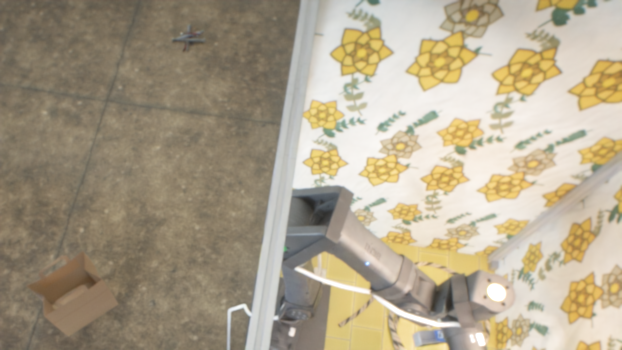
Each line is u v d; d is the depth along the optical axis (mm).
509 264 1027
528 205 892
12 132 2180
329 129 792
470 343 686
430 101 700
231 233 2001
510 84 649
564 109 672
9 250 1993
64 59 2310
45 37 2356
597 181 773
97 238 2004
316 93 723
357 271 675
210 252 1975
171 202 2052
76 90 2250
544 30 569
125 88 2249
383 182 902
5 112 2216
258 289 386
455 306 645
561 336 820
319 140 822
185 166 2108
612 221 743
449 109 708
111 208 2048
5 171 2115
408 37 609
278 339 994
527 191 854
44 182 2094
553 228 892
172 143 2147
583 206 817
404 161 835
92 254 1981
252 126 2169
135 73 2276
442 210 955
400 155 822
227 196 2057
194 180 2085
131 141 2154
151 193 2068
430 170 846
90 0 2428
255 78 2255
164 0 2420
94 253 1982
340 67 670
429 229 1030
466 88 667
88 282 1939
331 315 1057
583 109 667
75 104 2224
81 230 2017
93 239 2003
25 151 2147
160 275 1946
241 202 2047
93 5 2417
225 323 1878
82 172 2107
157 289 1927
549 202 873
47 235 2012
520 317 953
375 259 646
